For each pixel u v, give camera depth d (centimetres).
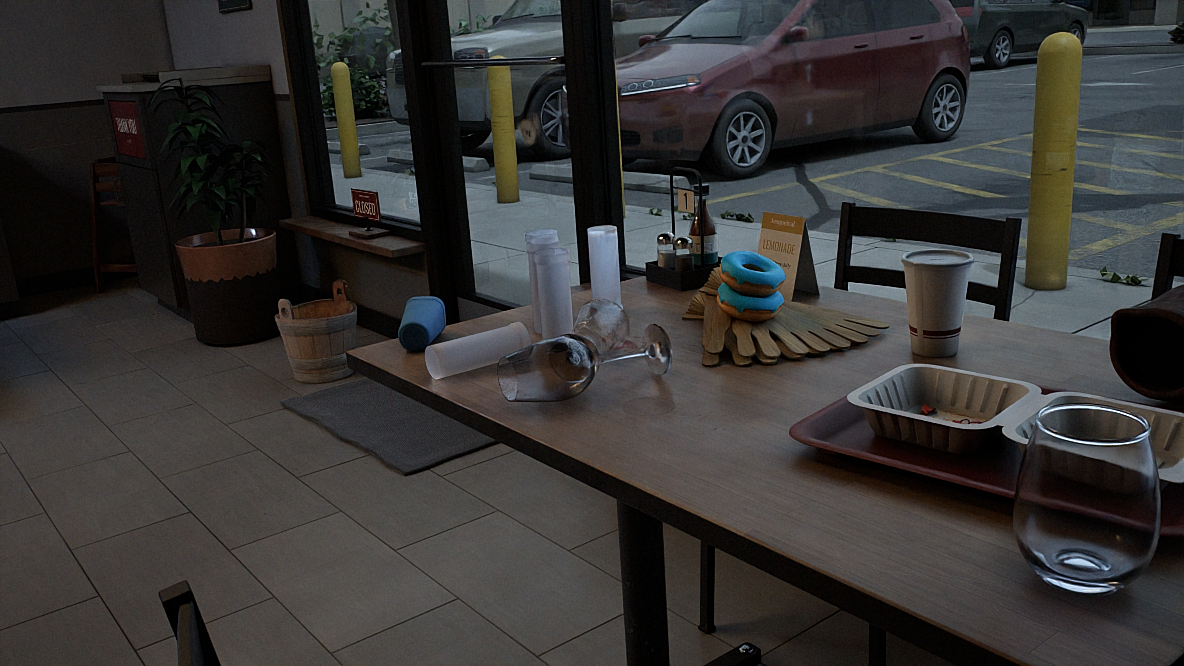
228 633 222.3
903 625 81.6
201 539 266.3
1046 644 75.6
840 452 106.1
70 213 569.4
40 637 225.7
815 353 142.4
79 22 554.7
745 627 211.6
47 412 372.2
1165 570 84.2
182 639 70.9
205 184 427.1
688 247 182.6
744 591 224.9
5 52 536.3
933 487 101.5
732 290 149.4
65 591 244.6
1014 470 103.4
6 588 247.9
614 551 245.9
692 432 119.1
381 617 224.4
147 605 235.8
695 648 205.6
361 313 453.7
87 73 561.7
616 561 241.2
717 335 146.1
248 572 247.7
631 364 144.6
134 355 437.2
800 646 203.9
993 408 115.9
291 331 375.8
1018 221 186.9
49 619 232.8
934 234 202.0
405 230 408.9
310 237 484.0
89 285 581.1
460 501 278.0
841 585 86.1
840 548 91.1
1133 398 120.3
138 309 517.2
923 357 139.3
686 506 101.0
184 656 68.9
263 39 475.2
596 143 304.0
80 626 229.0
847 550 90.7
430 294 400.9
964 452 106.7
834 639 205.4
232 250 426.6
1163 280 167.8
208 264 426.9
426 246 395.9
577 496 276.3
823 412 116.8
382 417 342.8
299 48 460.1
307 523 271.2
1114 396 121.3
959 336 139.4
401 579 239.7
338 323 377.8
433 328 158.4
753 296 153.1
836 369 137.0
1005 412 106.6
